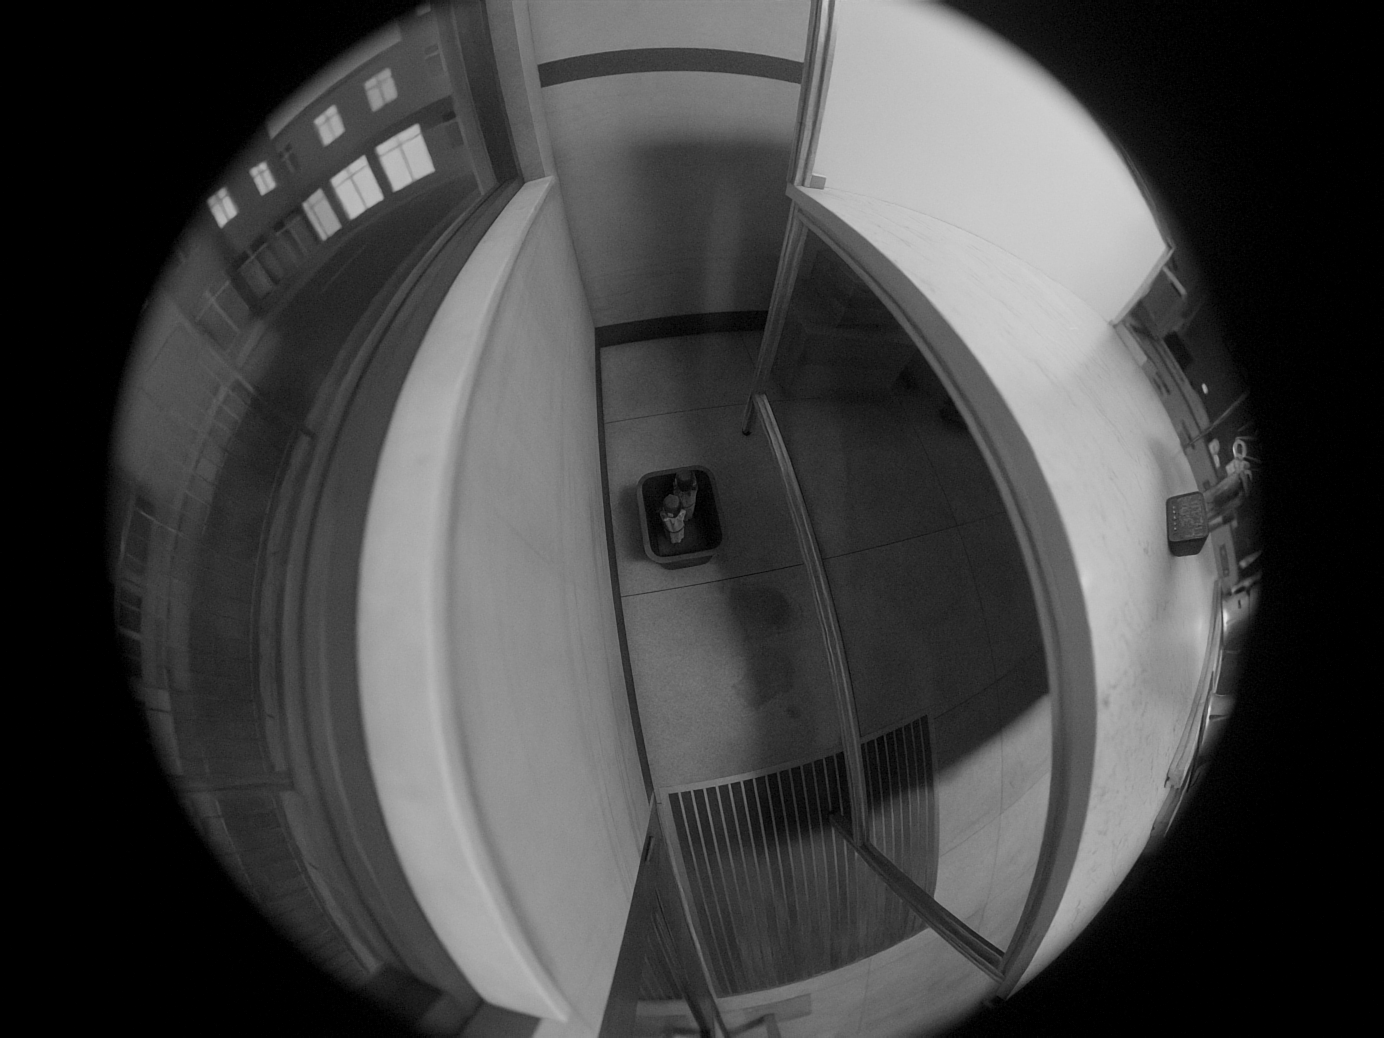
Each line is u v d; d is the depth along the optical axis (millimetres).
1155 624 103
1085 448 176
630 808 469
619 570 930
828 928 474
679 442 1080
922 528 970
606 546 832
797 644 853
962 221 378
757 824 665
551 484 468
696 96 402
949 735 718
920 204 371
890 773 695
